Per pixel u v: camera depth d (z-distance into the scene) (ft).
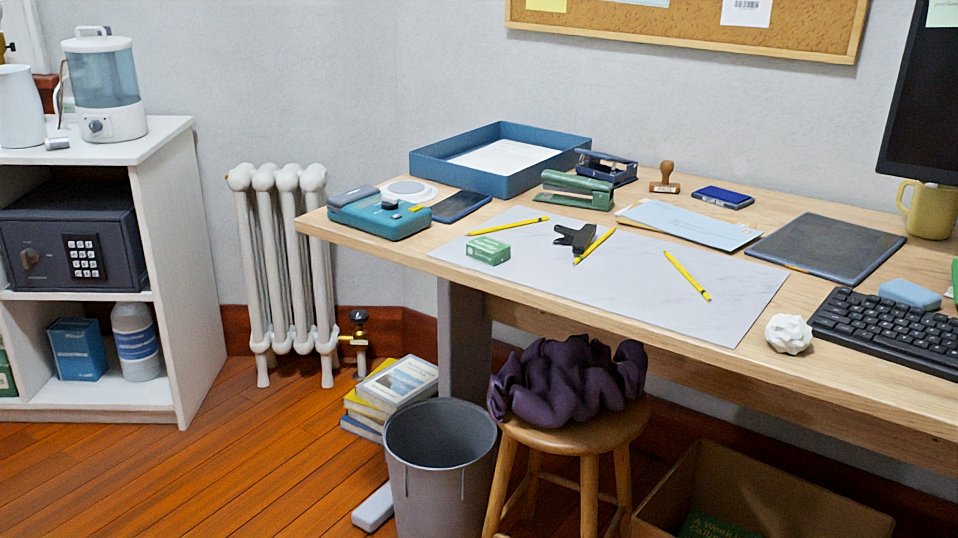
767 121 4.926
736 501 5.312
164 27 6.400
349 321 7.527
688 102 5.177
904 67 3.727
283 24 6.381
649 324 3.387
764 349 3.204
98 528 5.583
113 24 6.393
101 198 6.159
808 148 4.840
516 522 5.673
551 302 3.612
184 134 6.498
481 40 5.939
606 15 5.244
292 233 6.567
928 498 5.159
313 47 6.459
